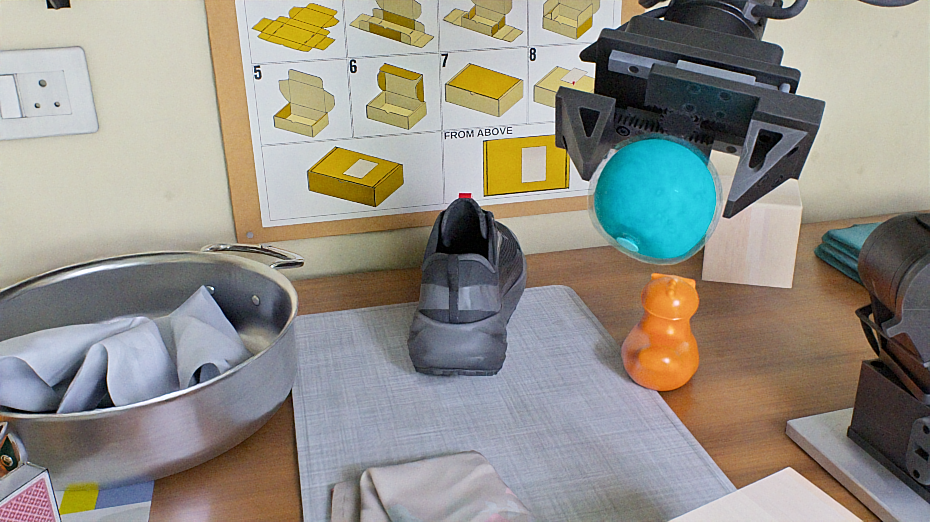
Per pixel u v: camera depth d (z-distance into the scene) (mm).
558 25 974
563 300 935
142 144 935
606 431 710
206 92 929
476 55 966
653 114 497
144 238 974
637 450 686
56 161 922
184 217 975
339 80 943
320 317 912
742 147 487
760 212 935
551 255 1059
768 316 898
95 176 937
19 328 818
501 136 1009
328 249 1028
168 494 656
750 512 471
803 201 1149
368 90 954
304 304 950
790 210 925
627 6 984
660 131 486
